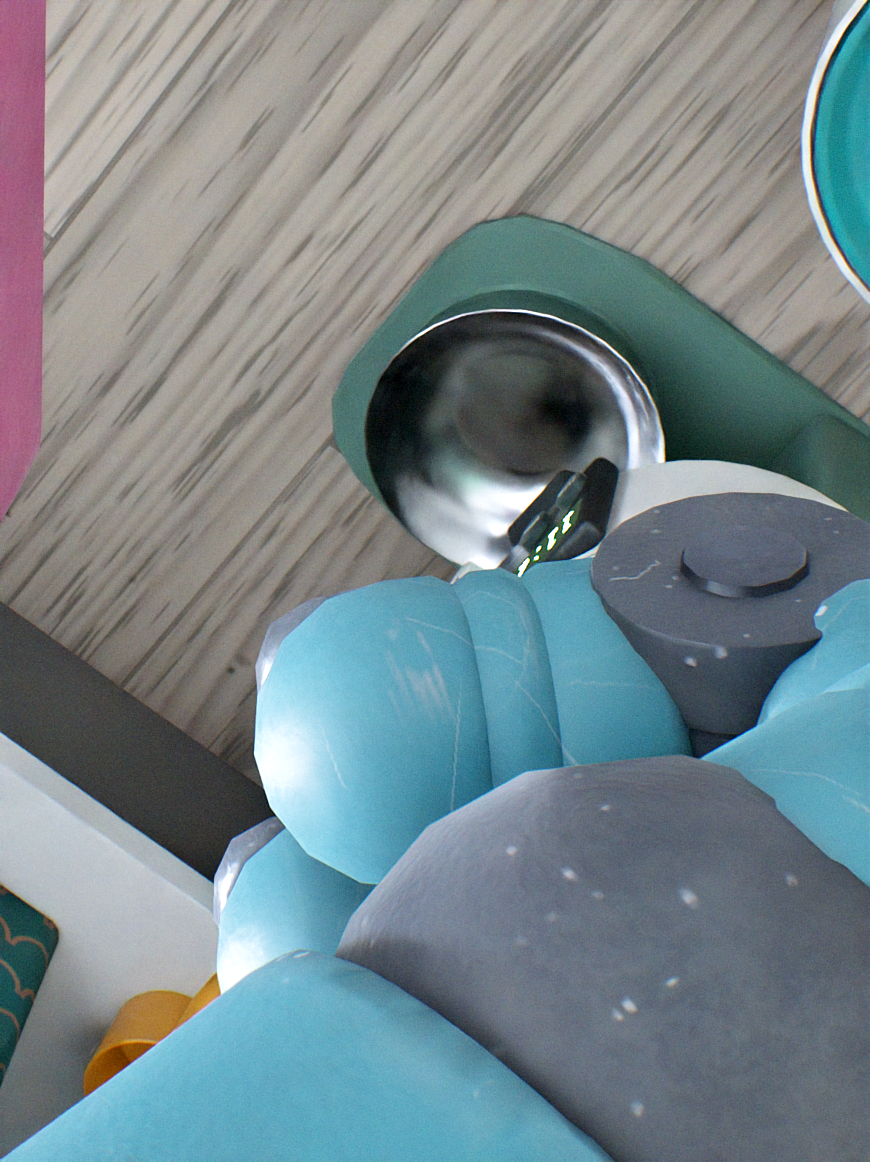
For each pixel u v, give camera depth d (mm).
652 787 106
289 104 1415
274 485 1499
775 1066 99
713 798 105
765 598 153
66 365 1496
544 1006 99
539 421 1440
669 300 1409
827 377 1416
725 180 1386
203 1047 102
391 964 104
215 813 1539
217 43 1409
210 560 1524
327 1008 101
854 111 1273
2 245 487
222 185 1439
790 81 1360
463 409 1446
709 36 1359
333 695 153
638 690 152
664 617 152
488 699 152
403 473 1448
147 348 1483
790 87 1361
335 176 1425
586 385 1427
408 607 155
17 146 488
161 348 1481
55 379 1500
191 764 1555
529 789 107
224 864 172
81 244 1467
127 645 1555
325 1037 100
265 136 1424
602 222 1406
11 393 504
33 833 1404
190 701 1561
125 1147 98
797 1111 99
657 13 1360
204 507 1513
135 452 1508
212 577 1528
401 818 152
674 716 152
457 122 1401
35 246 508
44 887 1416
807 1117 99
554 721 152
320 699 153
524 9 1372
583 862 102
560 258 1411
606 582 155
